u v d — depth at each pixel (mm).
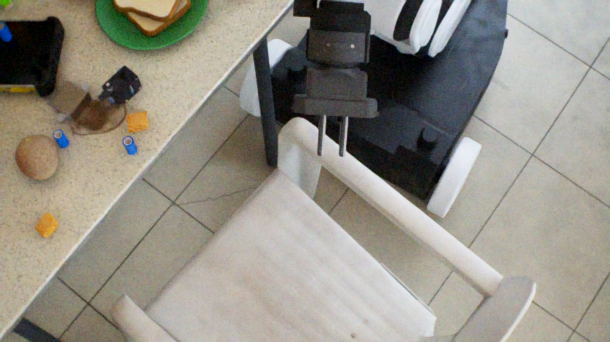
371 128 1917
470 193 2058
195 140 2119
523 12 2259
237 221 1593
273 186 1620
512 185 2065
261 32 1381
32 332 1398
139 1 1369
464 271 1353
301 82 1940
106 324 1940
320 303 1536
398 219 1389
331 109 1167
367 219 2035
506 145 2107
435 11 1556
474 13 2060
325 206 2049
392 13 1520
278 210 1603
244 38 1377
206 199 2058
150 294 1967
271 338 1512
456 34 2036
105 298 1964
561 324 1930
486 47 2022
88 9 1404
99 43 1377
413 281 1975
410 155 1877
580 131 2121
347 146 1959
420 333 1510
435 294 1962
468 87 1980
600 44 2220
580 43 2221
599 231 2017
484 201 2050
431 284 1972
